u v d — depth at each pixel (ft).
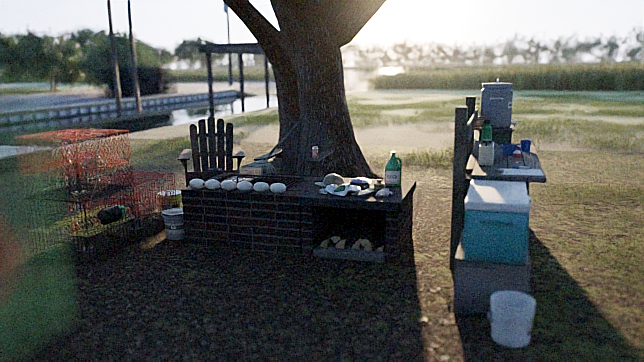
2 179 25.746
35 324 10.987
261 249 15.067
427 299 11.828
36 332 10.651
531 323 9.792
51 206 2.157
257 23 24.604
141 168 27.947
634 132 37.714
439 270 13.472
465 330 10.428
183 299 12.049
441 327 10.563
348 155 22.779
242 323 10.873
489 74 99.626
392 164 15.154
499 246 10.533
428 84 113.552
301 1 20.868
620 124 41.870
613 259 14.008
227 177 16.648
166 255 14.899
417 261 14.112
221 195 15.092
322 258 14.454
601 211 18.481
